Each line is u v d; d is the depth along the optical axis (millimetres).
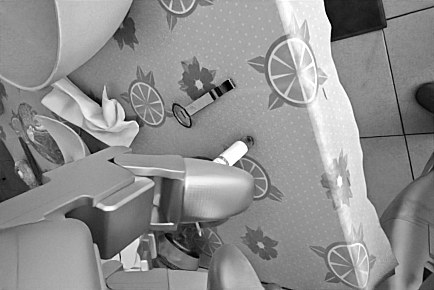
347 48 987
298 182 320
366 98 1021
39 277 72
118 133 445
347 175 316
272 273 404
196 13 299
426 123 957
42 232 83
